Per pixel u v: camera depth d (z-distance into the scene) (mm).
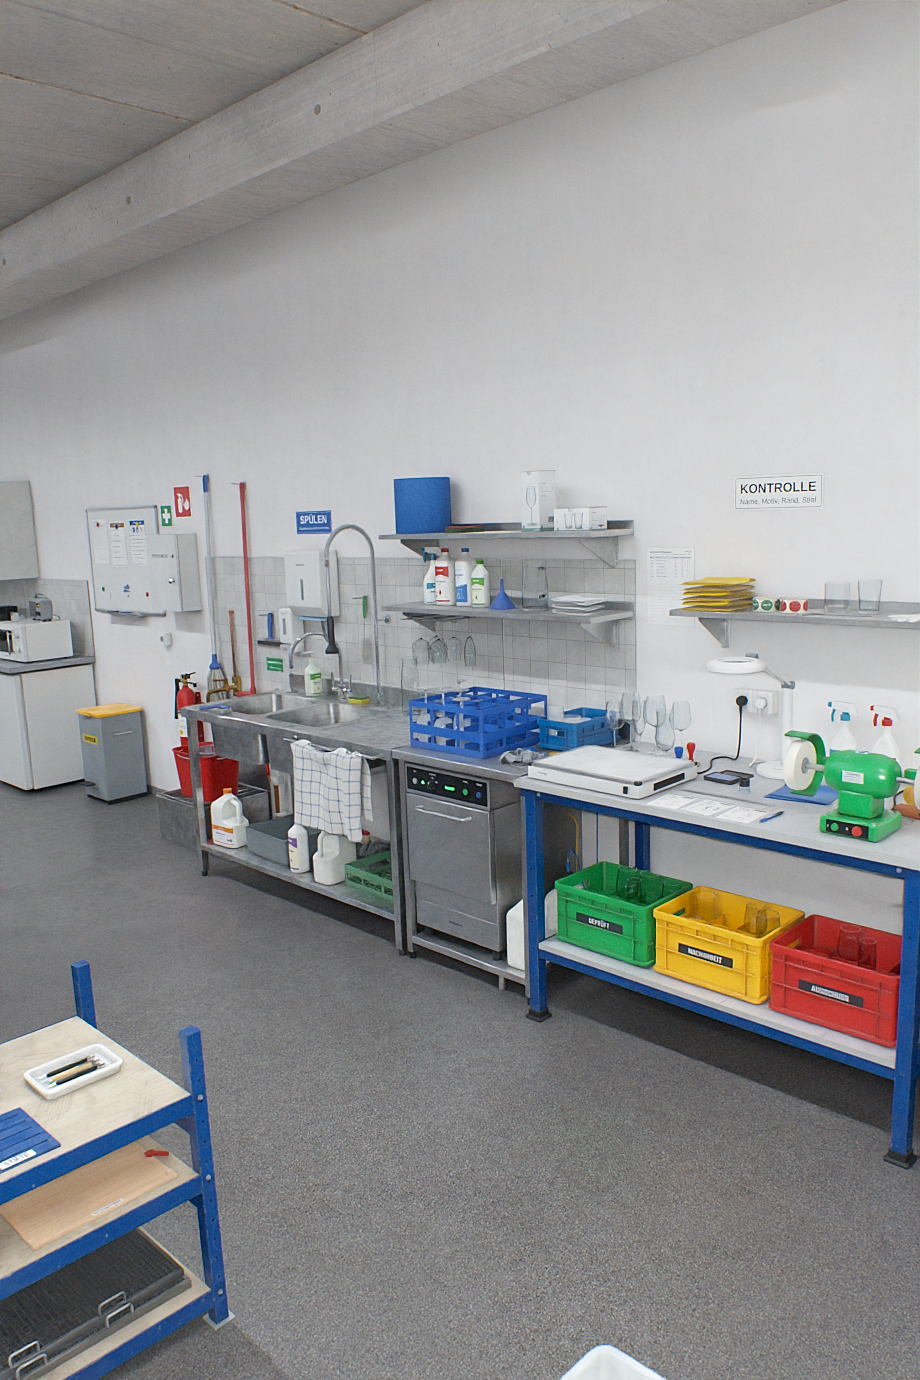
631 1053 3524
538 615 4079
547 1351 2268
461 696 4393
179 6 3401
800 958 3057
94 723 6823
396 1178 2899
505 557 4536
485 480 4548
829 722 3602
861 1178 2812
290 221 5195
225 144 4330
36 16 3413
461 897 4111
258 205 4647
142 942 4605
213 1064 3547
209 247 5708
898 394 3266
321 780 4436
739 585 3687
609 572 4152
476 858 3972
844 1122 3074
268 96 4090
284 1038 3712
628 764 3558
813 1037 3002
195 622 6392
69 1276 2354
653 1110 3183
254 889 5222
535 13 3155
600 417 4075
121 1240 2480
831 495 3472
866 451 3366
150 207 4795
